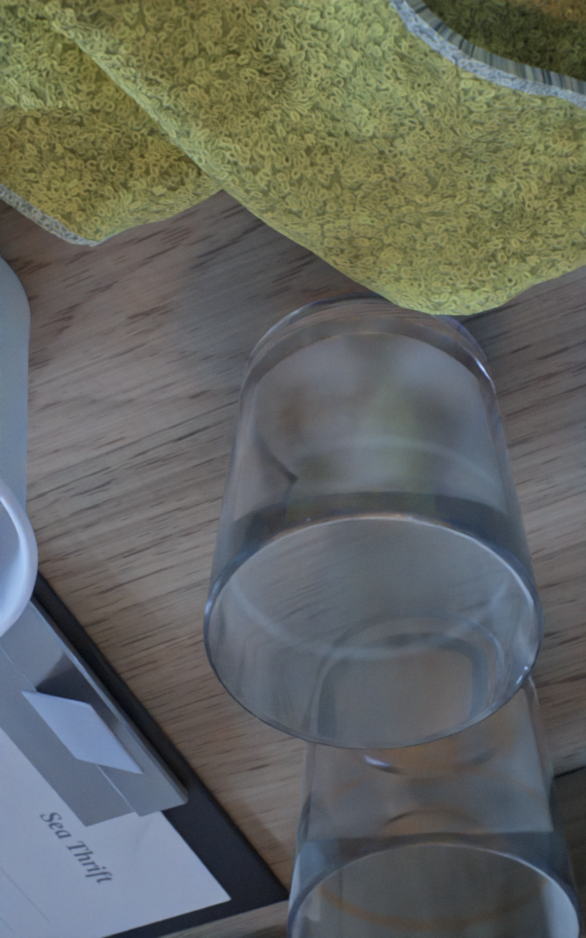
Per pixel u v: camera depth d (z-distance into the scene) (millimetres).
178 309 533
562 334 536
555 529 582
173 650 616
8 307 512
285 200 459
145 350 542
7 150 496
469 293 474
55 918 698
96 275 526
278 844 676
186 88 447
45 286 529
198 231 517
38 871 681
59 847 673
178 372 547
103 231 501
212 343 540
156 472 570
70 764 643
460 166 450
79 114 487
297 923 558
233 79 448
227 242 519
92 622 609
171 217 514
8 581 485
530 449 562
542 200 456
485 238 464
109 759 623
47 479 572
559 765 648
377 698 514
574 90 432
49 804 658
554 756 645
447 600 528
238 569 514
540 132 442
